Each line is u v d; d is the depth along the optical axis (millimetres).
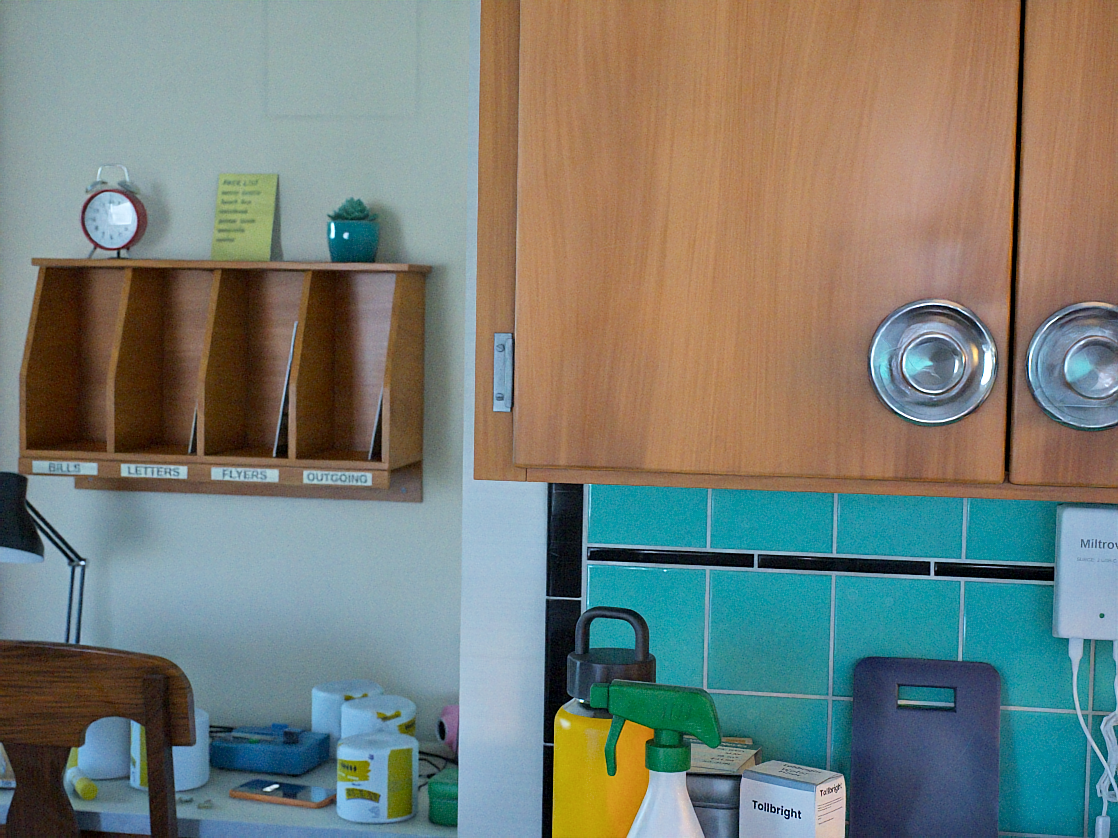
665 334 1271
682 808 1300
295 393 2693
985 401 1234
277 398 2900
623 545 1594
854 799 1530
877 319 1244
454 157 2832
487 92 1294
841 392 1251
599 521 1595
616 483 1294
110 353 2947
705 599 1583
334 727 2767
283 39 2871
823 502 1558
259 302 2895
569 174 1276
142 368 2847
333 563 2909
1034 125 1217
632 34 1262
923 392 1212
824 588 1563
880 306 1243
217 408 2774
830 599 1563
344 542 2904
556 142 1276
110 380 2745
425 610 2886
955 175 1228
